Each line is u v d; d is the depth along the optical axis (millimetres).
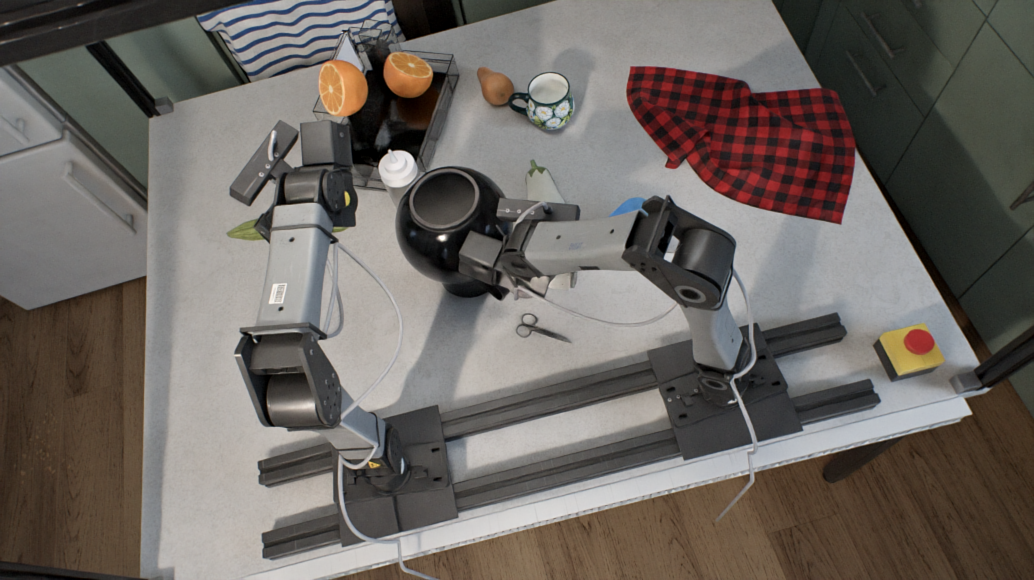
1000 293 1718
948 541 1735
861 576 1727
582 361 1235
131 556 1995
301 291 787
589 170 1409
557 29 1588
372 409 1250
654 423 1171
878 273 1233
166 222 1498
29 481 2138
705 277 792
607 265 853
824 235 1278
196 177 1541
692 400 1122
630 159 1408
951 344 1162
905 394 1137
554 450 1174
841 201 1302
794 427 1093
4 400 2274
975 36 1561
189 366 1338
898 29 1803
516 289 1026
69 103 1753
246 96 1628
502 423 1178
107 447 2152
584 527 1863
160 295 1418
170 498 1229
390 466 1045
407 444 1165
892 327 1188
